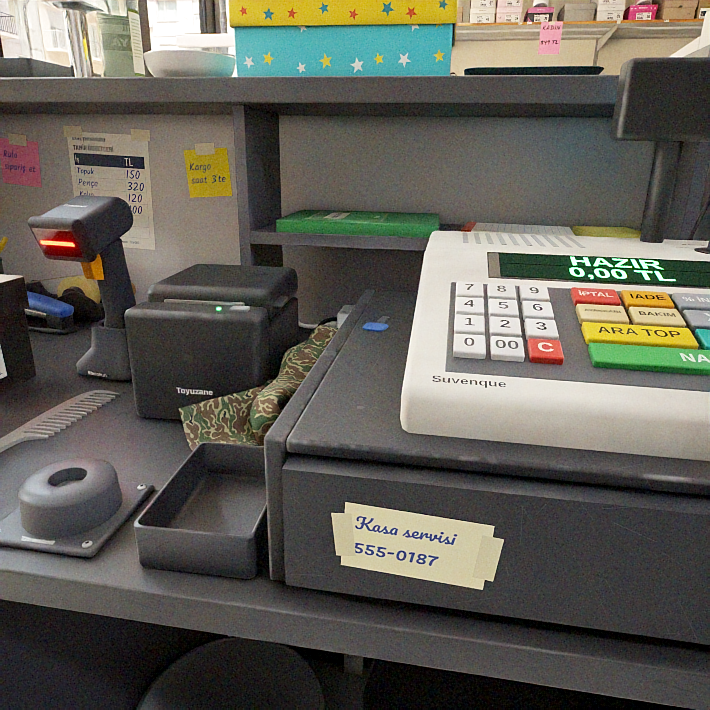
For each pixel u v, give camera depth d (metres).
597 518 0.298
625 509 0.294
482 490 0.304
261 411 0.515
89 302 0.923
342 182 0.896
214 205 0.945
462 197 0.872
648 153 0.809
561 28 4.044
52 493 0.407
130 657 0.774
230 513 0.440
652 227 0.554
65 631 0.629
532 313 0.392
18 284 0.659
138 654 0.796
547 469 0.308
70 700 0.647
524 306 0.400
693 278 0.438
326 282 0.956
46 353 0.788
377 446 0.325
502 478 0.316
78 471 0.441
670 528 0.293
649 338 0.361
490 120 0.830
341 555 0.334
